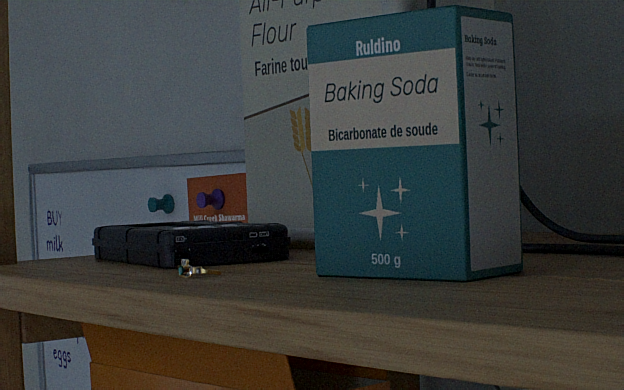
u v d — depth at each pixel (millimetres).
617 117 780
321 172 539
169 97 1201
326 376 636
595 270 513
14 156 1488
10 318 698
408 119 504
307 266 605
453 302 420
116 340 669
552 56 821
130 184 1249
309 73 542
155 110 1223
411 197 505
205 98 1152
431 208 498
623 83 774
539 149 834
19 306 609
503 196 508
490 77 502
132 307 519
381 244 517
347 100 527
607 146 788
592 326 341
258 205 749
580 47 801
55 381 1408
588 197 802
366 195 522
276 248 650
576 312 374
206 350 606
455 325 369
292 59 720
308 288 492
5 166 697
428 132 497
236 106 1113
